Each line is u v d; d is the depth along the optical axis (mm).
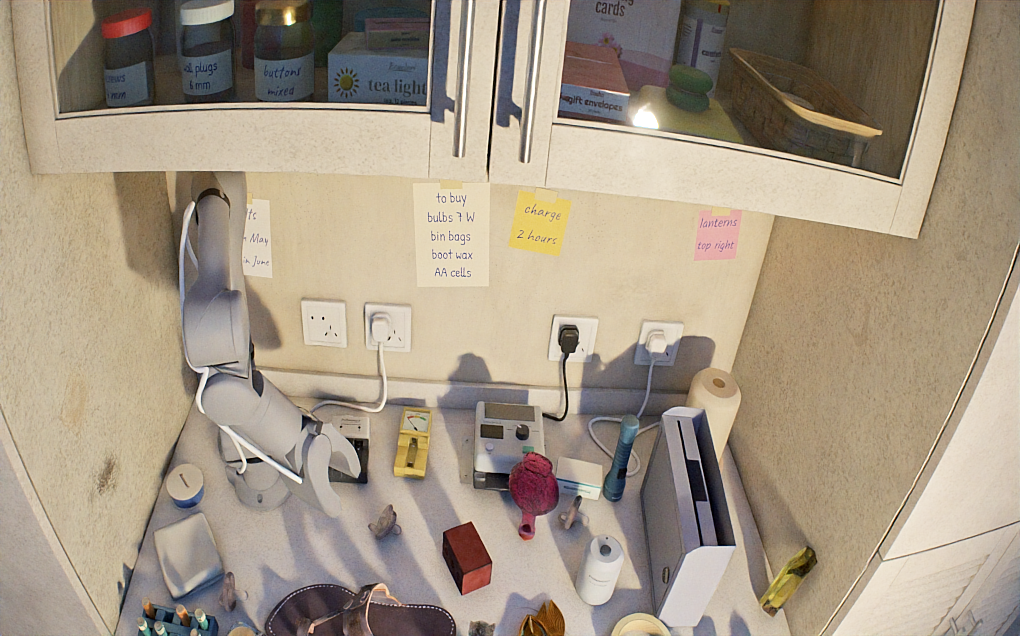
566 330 1104
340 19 762
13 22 450
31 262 555
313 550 913
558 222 1028
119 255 791
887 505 669
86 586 655
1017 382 530
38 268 572
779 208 616
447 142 568
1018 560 786
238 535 906
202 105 533
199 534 873
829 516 806
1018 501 665
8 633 728
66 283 641
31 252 554
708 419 1015
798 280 954
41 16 455
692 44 807
